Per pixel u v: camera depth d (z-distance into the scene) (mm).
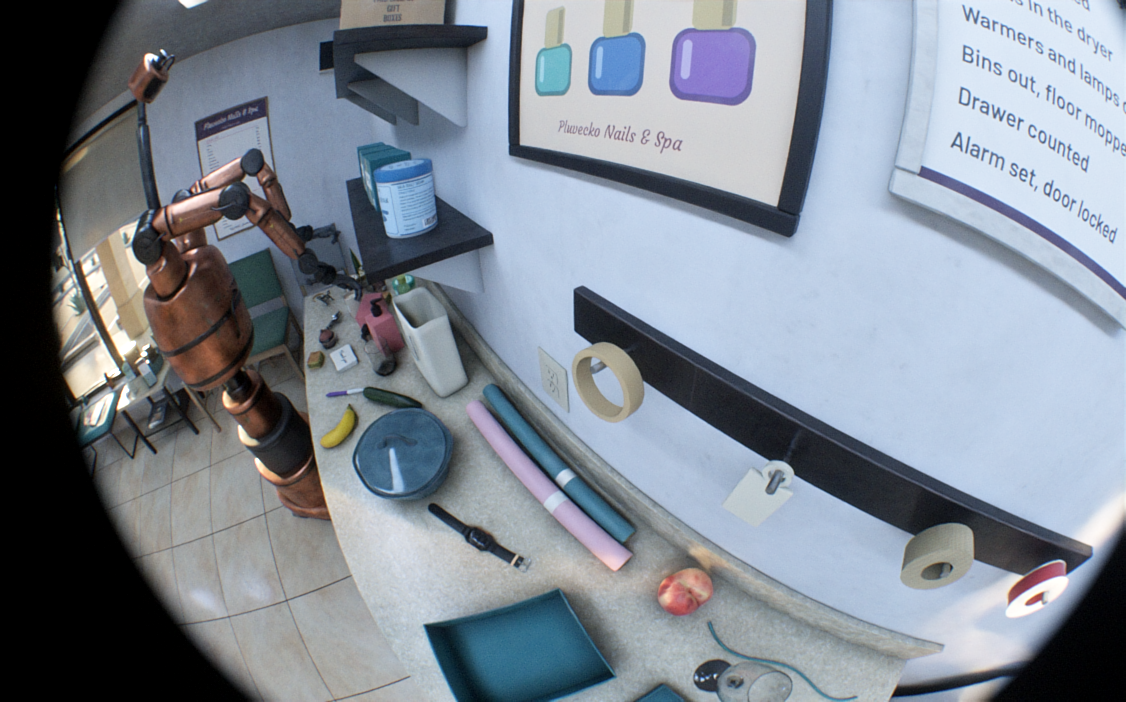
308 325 858
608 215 338
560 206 392
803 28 149
